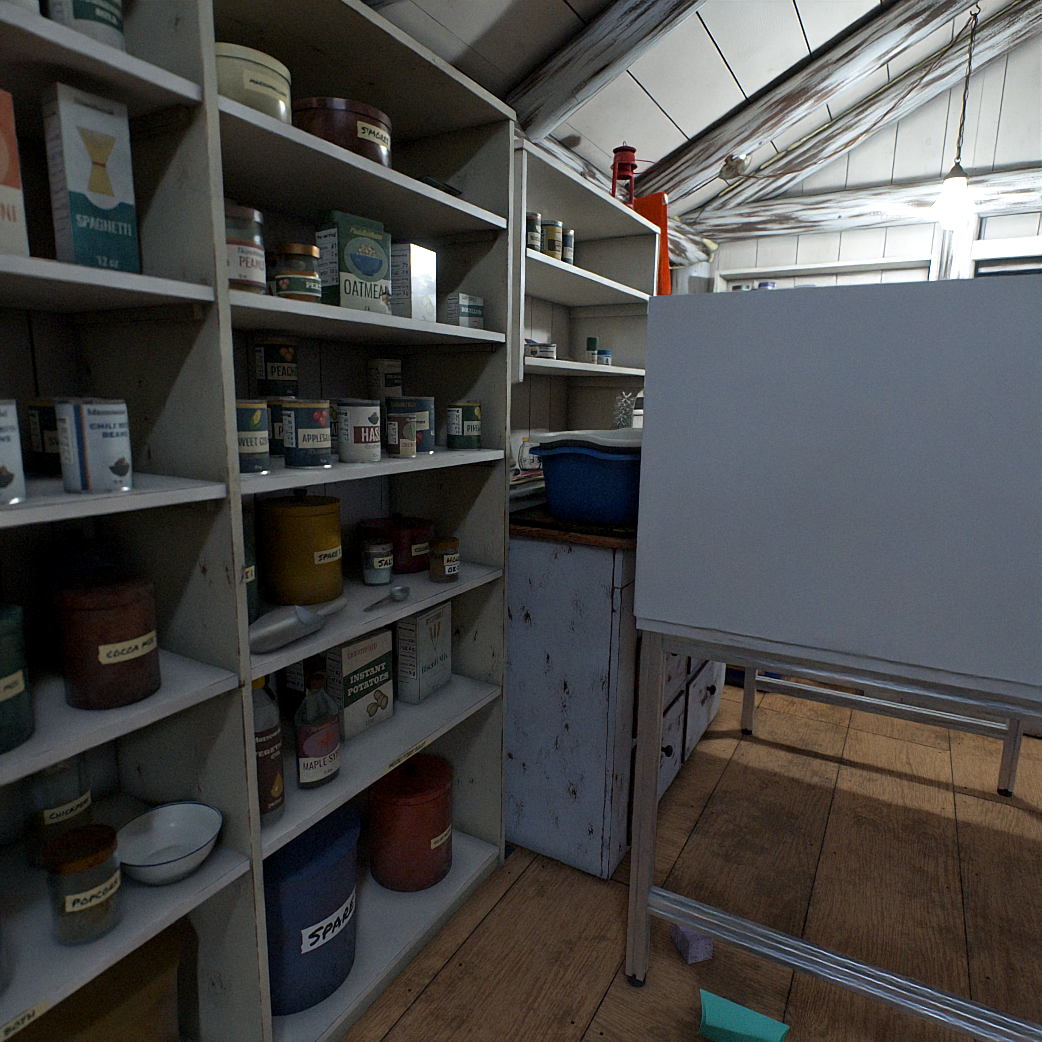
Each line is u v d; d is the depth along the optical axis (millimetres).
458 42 1677
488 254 1518
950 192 2246
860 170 2952
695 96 2317
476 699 1604
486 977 1435
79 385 1096
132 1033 944
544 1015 1349
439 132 1526
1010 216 2721
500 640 1659
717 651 1233
